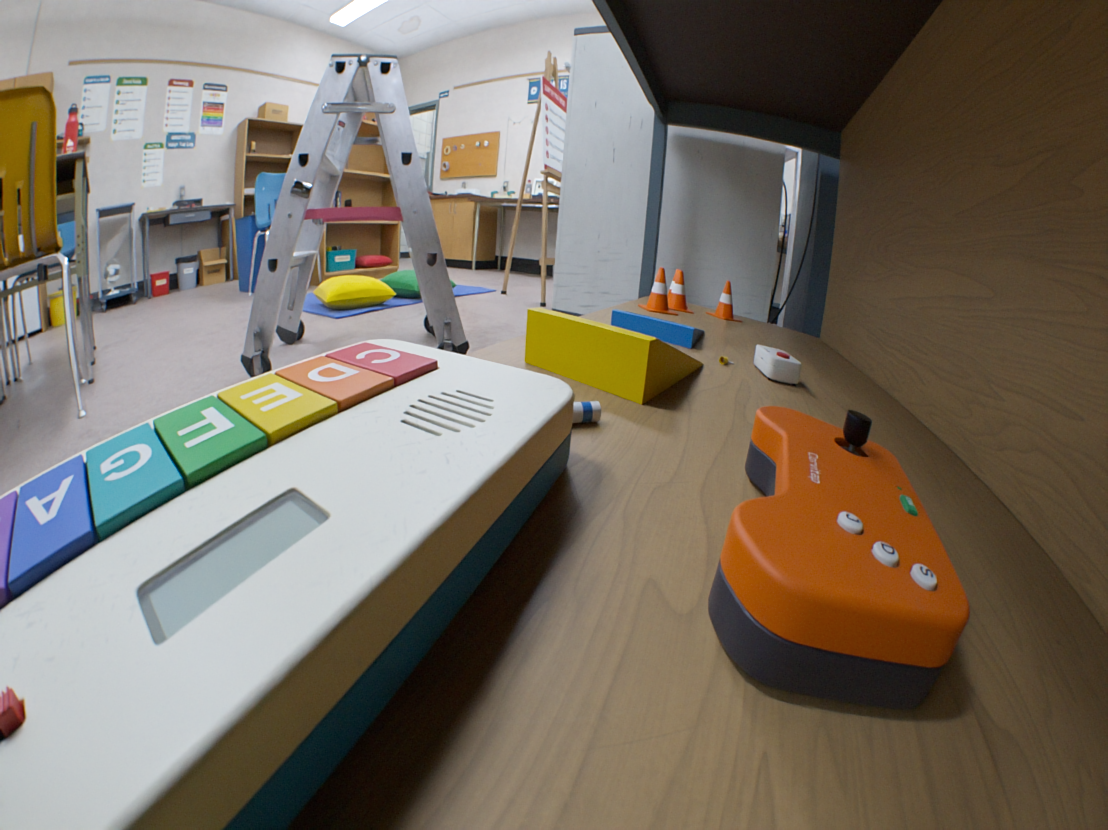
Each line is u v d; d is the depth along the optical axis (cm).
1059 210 10.9
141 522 5.8
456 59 473.9
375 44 448.3
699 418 27.5
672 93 90.7
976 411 23.9
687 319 76.2
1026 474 15.5
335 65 77.6
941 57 25.5
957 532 15.3
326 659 5.6
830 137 79.1
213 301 210.9
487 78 462.8
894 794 5.3
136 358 94.5
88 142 138.4
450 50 474.0
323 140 82.9
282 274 88.0
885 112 47.2
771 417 18.4
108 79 136.2
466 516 10.1
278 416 11.5
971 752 5.1
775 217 99.9
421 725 7.6
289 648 5.1
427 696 8.3
